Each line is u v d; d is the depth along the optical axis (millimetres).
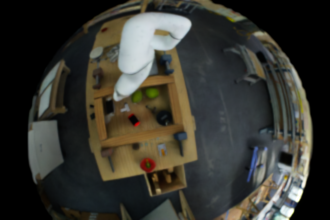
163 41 346
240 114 1731
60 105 861
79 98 1113
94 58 472
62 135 1083
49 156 647
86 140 1215
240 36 1653
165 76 594
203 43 1429
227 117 1661
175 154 720
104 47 497
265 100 1954
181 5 1087
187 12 1092
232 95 1652
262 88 1903
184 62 1403
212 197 1784
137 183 1441
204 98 1532
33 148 245
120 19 441
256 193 2277
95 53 446
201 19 1330
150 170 619
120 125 623
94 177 1284
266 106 1977
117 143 575
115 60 542
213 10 1206
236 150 1784
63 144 1101
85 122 1187
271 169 2387
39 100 397
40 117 482
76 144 1175
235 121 1712
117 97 404
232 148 1753
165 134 632
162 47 374
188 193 1644
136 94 565
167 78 598
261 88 1889
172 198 1590
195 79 1470
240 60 1660
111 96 588
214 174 1718
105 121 597
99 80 534
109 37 489
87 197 1264
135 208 1472
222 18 1444
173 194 1585
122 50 204
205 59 1472
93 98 558
